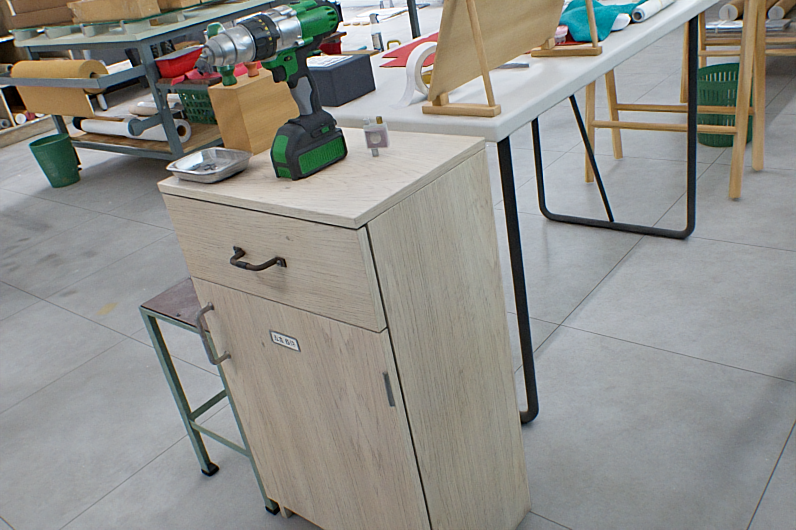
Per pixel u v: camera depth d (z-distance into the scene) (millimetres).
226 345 1239
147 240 2997
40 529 1567
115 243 3030
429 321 1021
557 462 1480
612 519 1330
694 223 2175
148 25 3196
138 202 3466
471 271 1084
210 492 1578
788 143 2744
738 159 2336
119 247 2981
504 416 1241
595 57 1409
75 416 1932
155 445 1760
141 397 1958
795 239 2106
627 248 2231
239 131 1164
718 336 1761
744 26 2206
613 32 1581
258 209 985
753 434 1457
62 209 3575
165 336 2239
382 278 925
